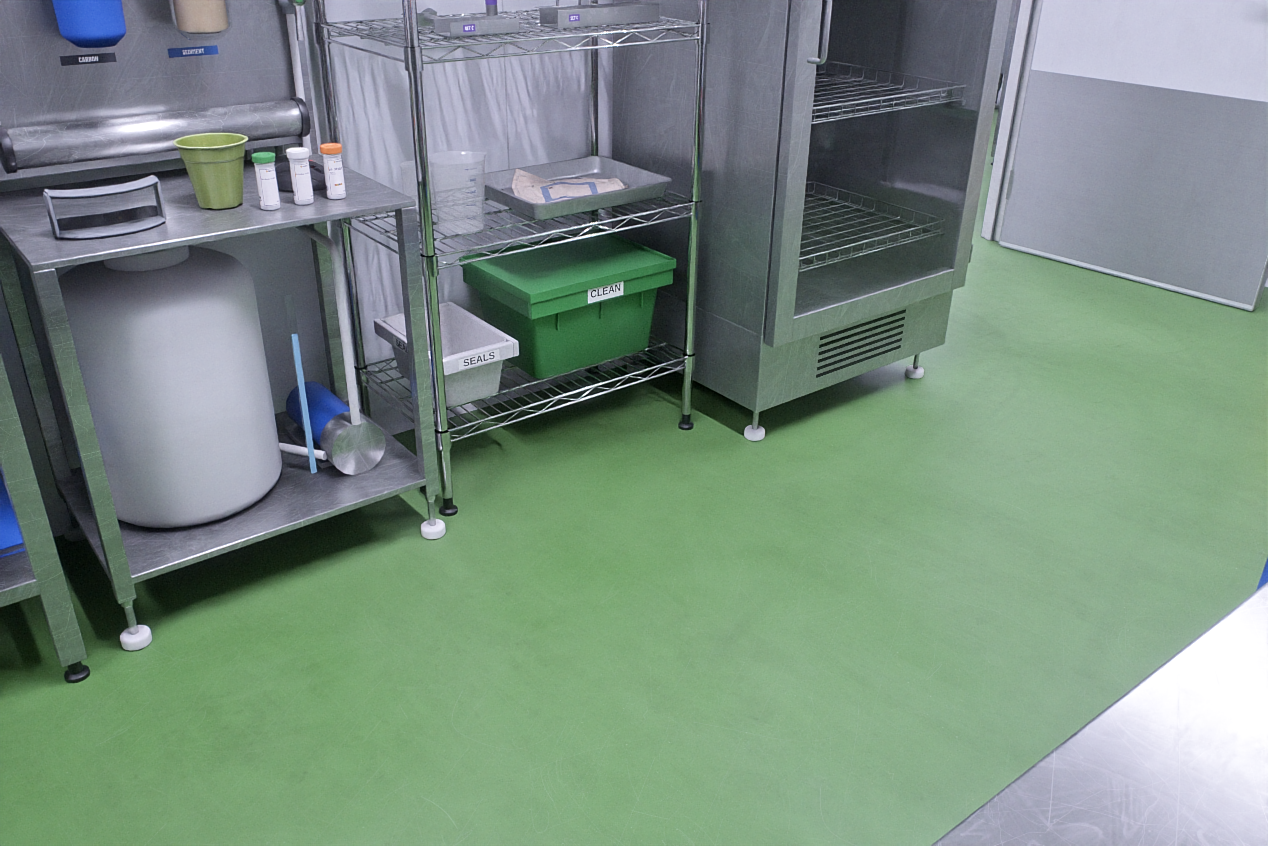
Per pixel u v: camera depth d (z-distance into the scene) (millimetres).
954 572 2102
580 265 2447
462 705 1740
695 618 1956
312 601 1983
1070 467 2493
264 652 1850
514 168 2458
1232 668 518
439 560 2109
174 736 1666
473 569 2084
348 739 1667
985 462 2508
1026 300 3503
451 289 2593
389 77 2294
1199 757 464
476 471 2429
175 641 1873
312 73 2188
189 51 1933
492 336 2330
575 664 1836
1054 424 2692
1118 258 3698
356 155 2314
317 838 1494
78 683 1772
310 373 2440
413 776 1600
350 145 2297
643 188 2348
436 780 1594
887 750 1665
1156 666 1857
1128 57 3474
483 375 2283
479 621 1938
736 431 2628
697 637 1907
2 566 1694
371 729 1687
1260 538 2232
